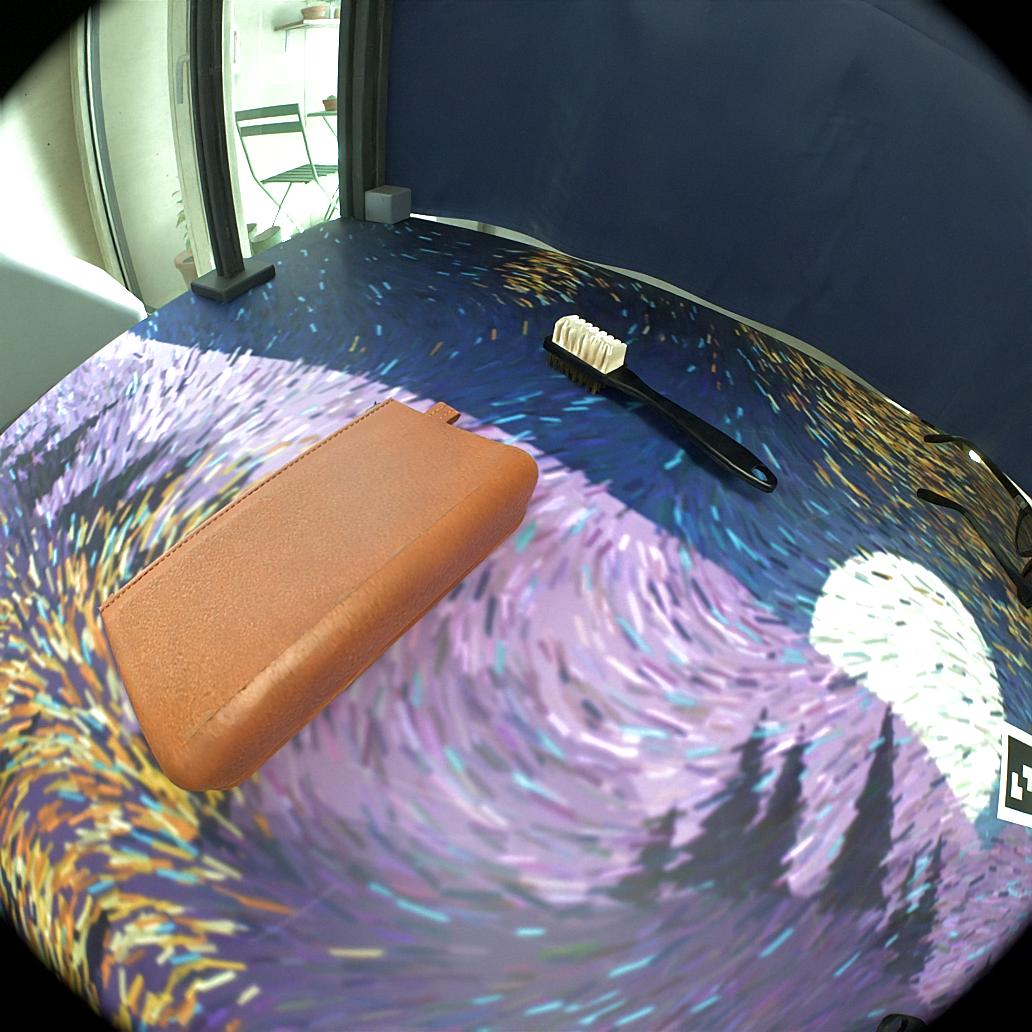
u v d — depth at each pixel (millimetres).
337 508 186
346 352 298
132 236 1361
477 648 186
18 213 792
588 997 103
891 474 298
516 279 391
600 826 147
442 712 168
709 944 116
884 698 184
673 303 405
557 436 268
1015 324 252
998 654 204
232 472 225
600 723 172
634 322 367
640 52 269
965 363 306
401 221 468
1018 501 281
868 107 220
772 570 227
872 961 99
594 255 434
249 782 138
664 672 188
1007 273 227
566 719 172
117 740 132
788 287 376
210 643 139
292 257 393
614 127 331
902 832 139
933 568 244
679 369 331
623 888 132
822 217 314
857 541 249
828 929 114
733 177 327
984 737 167
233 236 318
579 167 374
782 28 204
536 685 179
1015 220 191
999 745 162
